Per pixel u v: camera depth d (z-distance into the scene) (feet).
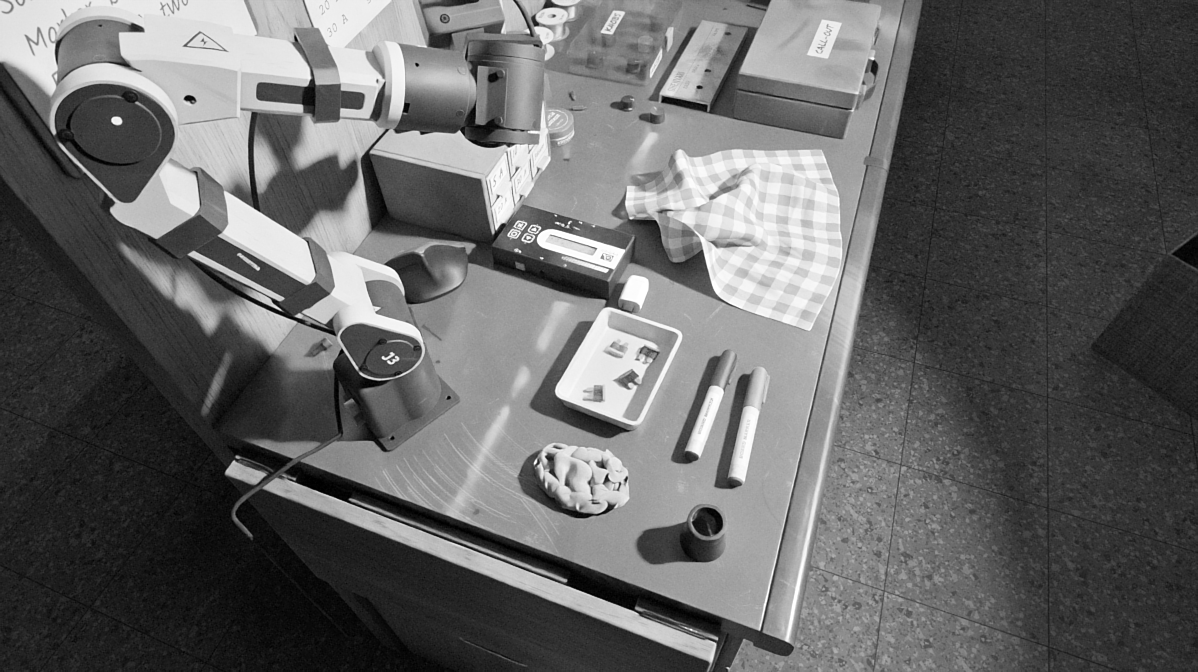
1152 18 8.981
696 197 2.925
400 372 2.168
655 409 2.436
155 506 5.346
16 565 5.102
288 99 1.520
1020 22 9.042
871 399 5.683
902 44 3.773
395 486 2.294
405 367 2.162
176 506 5.339
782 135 3.336
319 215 2.703
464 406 2.473
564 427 2.406
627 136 3.376
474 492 2.271
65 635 4.785
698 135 3.360
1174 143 7.473
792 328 2.629
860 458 5.367
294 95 1.519
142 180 1.442
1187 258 5.740
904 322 6.148
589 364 2.551
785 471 2.274
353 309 1.982
